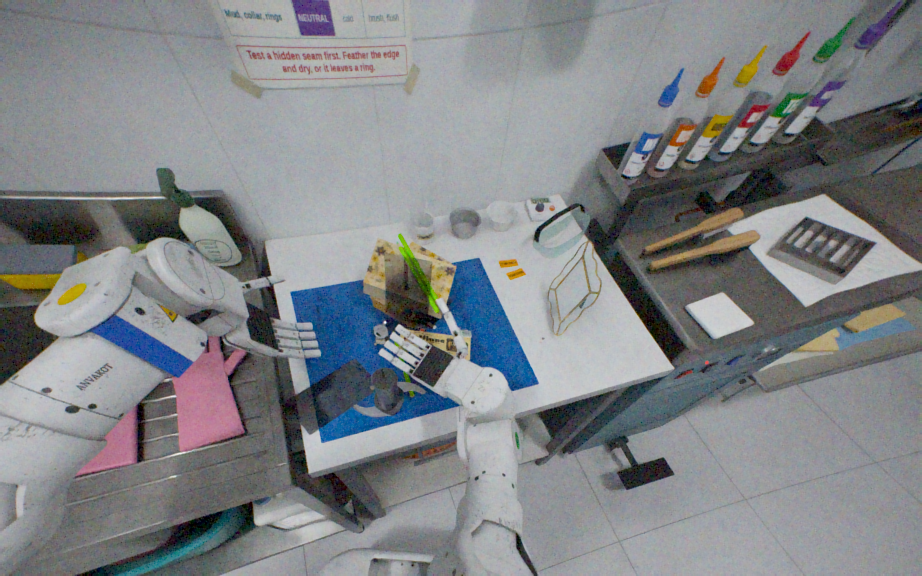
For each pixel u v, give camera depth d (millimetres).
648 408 1254
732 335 822
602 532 1517
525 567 431
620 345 842
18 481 366
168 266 434
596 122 928
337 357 769
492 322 841
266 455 658
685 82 936
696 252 889
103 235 794
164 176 674
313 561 1393
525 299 883
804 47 992
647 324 923
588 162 1013
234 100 685
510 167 943
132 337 399
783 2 888
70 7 586
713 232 946
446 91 764
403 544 1439
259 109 702
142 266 430
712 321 820
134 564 1209
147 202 760
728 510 1601
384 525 1465
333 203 875
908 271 919
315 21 638
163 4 595
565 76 820
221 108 689
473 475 515
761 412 1825
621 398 1137
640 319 942
